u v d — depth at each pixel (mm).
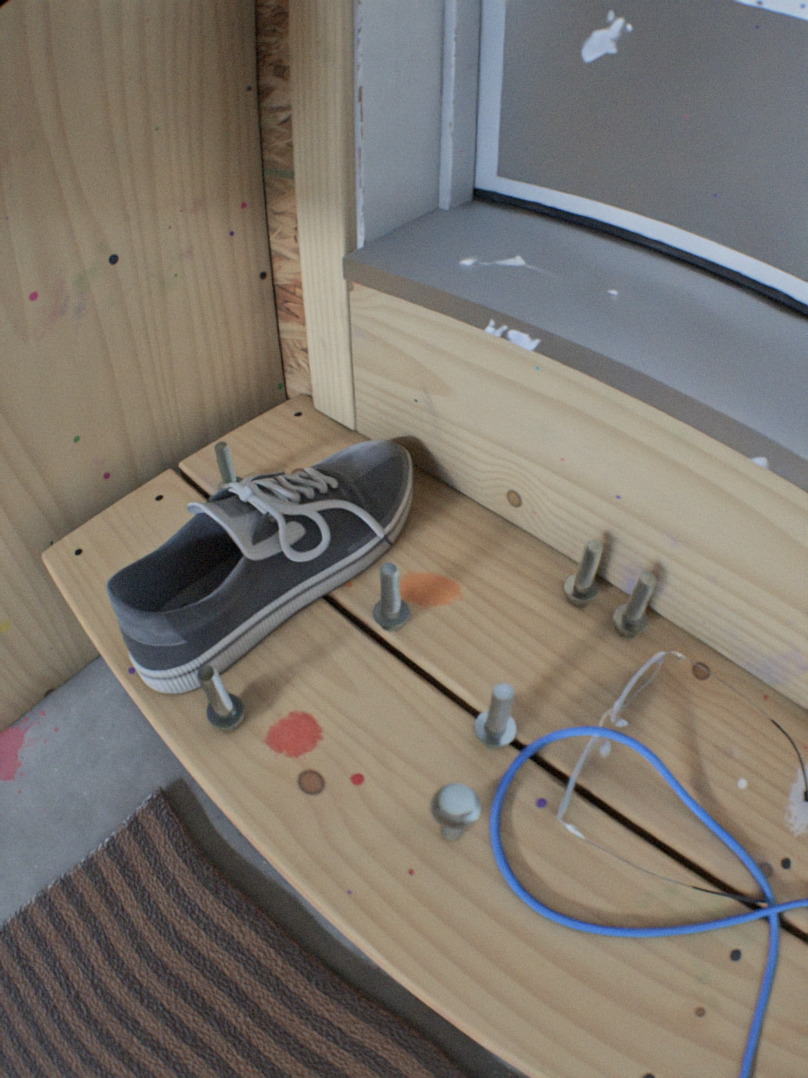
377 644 387
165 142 359
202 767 321
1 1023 285
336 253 421
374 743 338
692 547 352
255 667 370
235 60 351
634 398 326
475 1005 234
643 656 381
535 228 414
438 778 324
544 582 423
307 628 393
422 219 438
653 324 328
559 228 412
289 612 391
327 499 393
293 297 518
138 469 513
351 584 419
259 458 513
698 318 330
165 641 318
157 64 307
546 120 371
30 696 515
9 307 337
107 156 330
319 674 369
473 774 326
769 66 238
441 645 386
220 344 516
